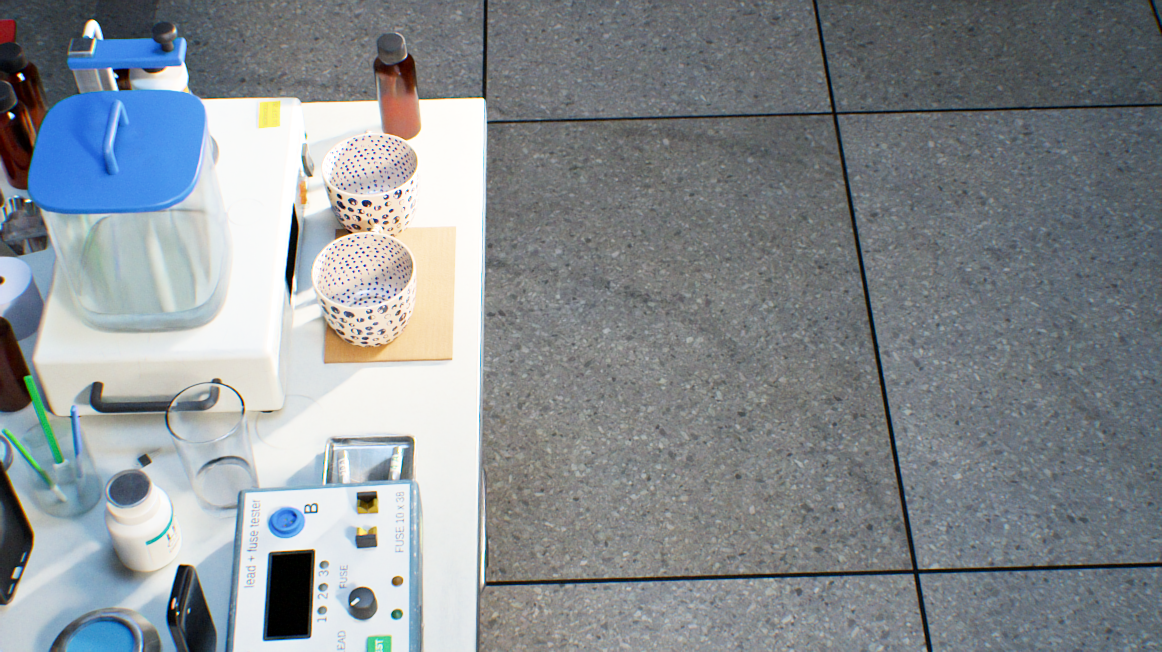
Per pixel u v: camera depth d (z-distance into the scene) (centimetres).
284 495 151.9
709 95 326.0
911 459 270.9
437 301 173.7
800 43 335.4
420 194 183.9
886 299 292.5
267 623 143.6
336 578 146.3
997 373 281.9
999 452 271.6
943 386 280.3
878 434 274.1
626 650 249.5
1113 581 256.2
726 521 263.8
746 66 331.2
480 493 160.7
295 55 334.6
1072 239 301.1
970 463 270.3
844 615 252.9
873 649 249.2
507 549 260.9
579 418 276.8
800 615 253.0
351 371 168.4
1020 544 260.5
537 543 261.5
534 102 325.2
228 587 152.6
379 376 167.9
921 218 304.7
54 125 151.9
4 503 150.6
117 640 146.5
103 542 155.8
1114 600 254.1
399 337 170.7
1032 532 261.9
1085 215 304.8
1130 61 331.0
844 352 285.1
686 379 281.8
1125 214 304.8
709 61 332.3
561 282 295.8
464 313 173.1
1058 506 264.9
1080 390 279.5
